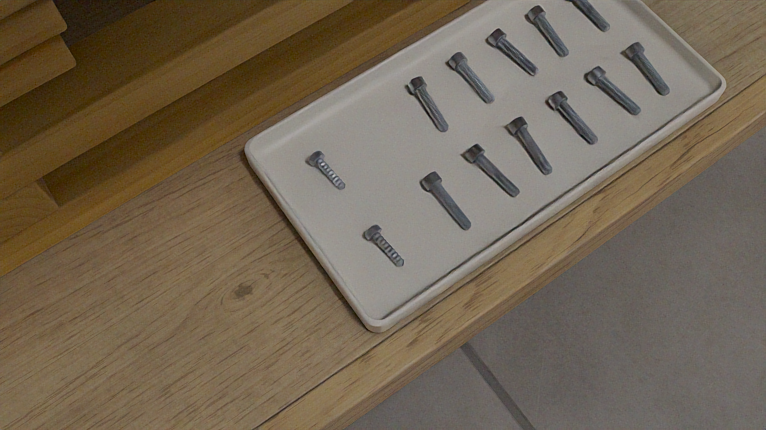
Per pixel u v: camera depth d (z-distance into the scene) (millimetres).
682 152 430
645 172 425
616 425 454
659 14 472
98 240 413
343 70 452
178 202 422
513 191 412
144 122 412
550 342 476
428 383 467
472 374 469
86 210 405
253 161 414
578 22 466
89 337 390
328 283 400
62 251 411
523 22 466
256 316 393
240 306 396
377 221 411
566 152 427
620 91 436
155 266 406
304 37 434
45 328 392
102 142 407
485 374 470
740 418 454
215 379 380
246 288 400
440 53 457
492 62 454
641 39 459
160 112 415
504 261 404
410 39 467
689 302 486
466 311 392
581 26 464
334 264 400
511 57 455
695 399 459
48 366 384
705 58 458
